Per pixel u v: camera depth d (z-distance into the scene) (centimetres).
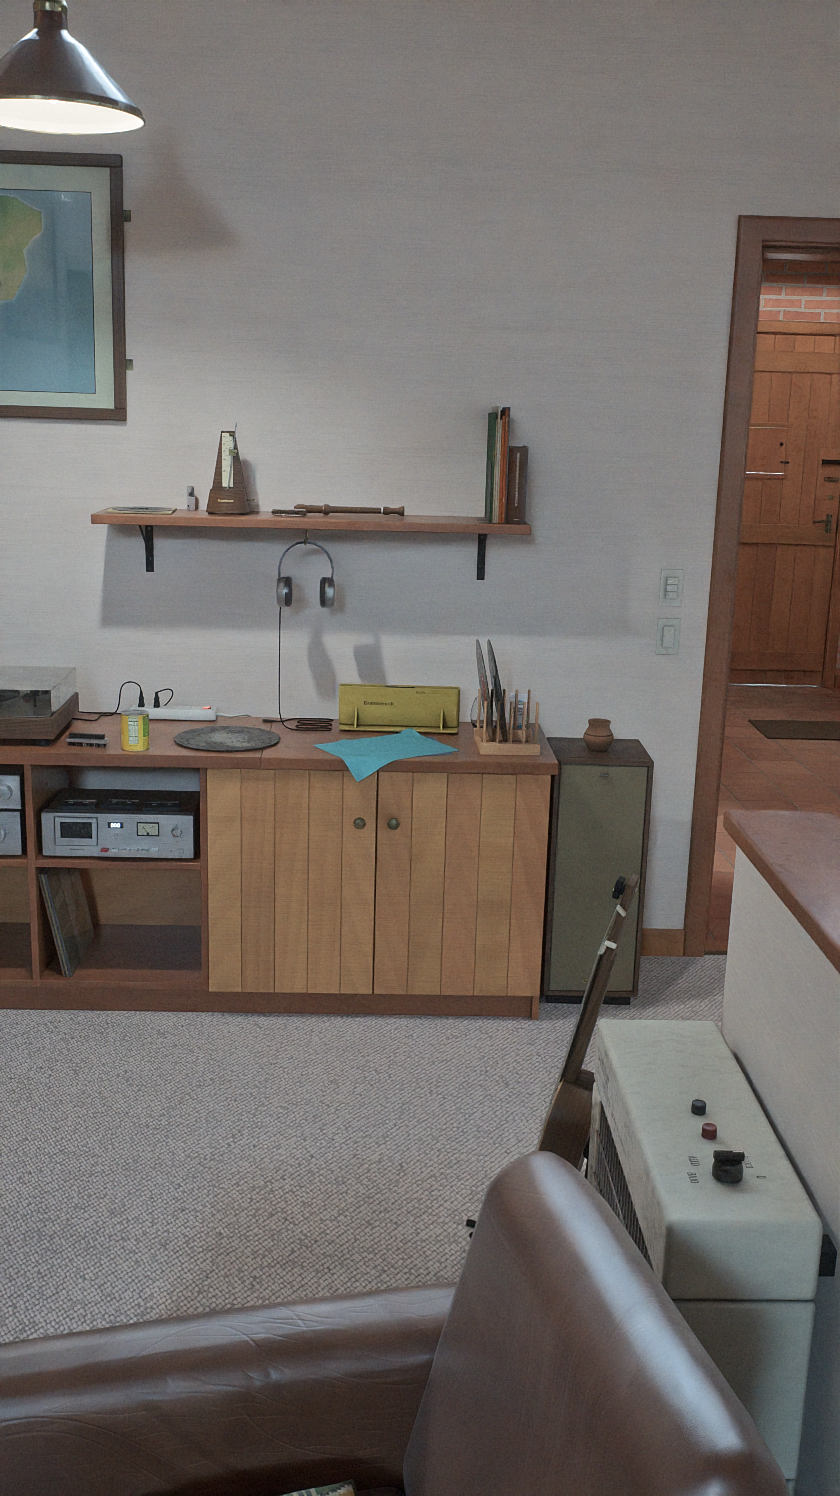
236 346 401.5
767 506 870.5
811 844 223.2
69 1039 379.2
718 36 384.8
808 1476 194.7
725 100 388.8
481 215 394.5
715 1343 183.9
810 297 839.7
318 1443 170.1
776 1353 184.5
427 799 380.4
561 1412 137.2
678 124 390.0
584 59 385.4
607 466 412.3
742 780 665.8
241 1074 362.3
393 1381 170.8
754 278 398.9
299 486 411.5
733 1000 240.6
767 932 220.7
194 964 406.7
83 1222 295.7
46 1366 164.0
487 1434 151.3
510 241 396.4
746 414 408.2
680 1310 182.6
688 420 409.6
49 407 401.8
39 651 421.4
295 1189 310.3
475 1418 155.1
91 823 386.8
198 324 399.7
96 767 430.5
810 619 888.4
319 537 415.2
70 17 379.7
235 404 405.4
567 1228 152.7
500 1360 152.8
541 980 412.5
